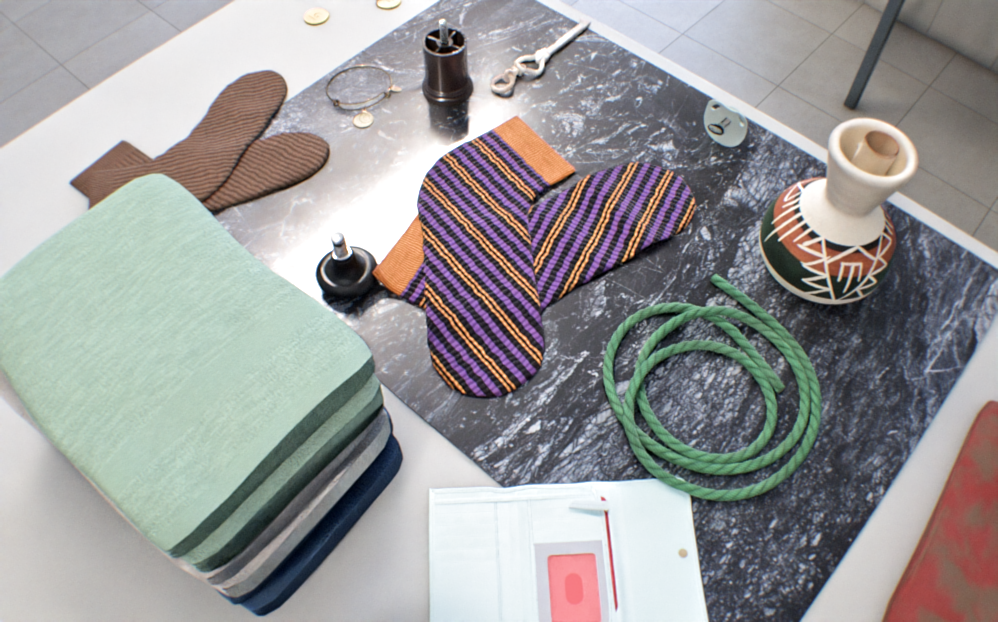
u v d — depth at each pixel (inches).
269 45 33.02
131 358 18.56
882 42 71.70
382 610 21.01
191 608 20.97
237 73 32.11
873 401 24.19
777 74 81.68
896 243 27.43
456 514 22.27
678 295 26.25
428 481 22.94
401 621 20.86
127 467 17.25
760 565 21.56
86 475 17.44
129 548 21.81
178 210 21.13
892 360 24.95
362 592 21.26
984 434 23.06
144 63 32.55
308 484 19.32
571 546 21.74
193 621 20.79
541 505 22.40
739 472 22.79
